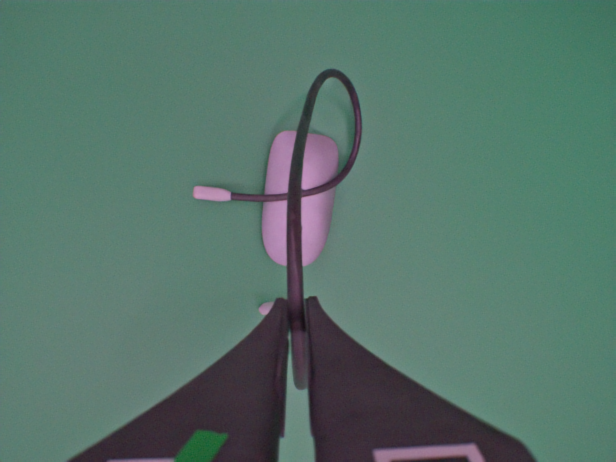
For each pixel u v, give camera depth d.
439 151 0.357
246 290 0.344
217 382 0.095
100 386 0.334
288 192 0.161
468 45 0.352
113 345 0.333
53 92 0.308
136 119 0.319
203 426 0.080
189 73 0.321
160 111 0.321
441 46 0.348
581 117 0.374
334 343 0.112
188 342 0.341
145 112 0.319
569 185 0.379
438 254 0.366
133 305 0.332
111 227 0.324
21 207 0.312
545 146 0.372
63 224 0.318
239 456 0.072
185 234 0.333
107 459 0.072
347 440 0.074
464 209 0.366
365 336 0.364
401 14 0.341
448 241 0.366
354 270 0.356
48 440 0.332
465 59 0.353
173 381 0.342
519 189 0.372
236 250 0.340
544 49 0.363
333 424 0.079
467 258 0.371
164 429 0.079
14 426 0.327
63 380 0.329
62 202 0.316
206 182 0.331
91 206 0.320
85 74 0.310
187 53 0.319
